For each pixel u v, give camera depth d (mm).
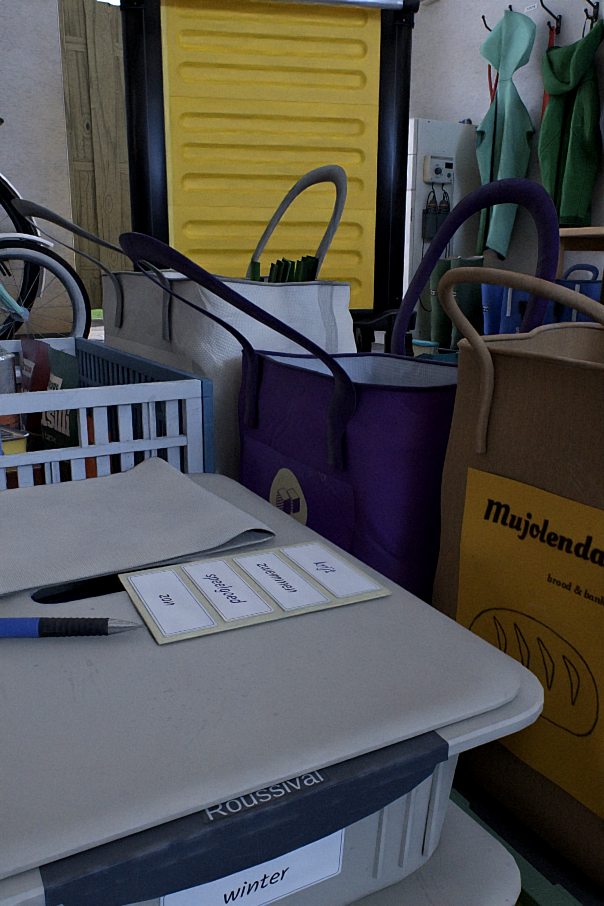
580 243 2425
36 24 2711
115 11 4362
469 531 462
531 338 500
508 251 3005
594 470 384
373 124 2109
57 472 664
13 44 2689
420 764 296
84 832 247
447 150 2960
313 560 469
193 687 334
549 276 611
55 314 2959
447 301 399
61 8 4187
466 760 497
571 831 423
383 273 2214
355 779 281
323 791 275
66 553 465
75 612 405
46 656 360
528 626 429
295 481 627
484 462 448
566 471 399
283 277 821
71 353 1102
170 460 717
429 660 358
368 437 537
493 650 365
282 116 2063
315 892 322
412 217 2948
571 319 2133
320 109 2075
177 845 250
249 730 303
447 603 488
